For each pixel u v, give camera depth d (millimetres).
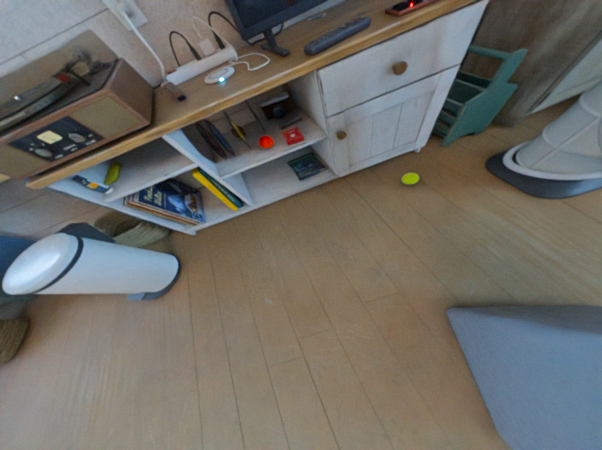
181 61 649
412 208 811
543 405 303
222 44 582
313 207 949
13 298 1071
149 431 653
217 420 619
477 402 496
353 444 516
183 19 567
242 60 583
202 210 1037
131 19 537
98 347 868
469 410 493
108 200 683
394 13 451
